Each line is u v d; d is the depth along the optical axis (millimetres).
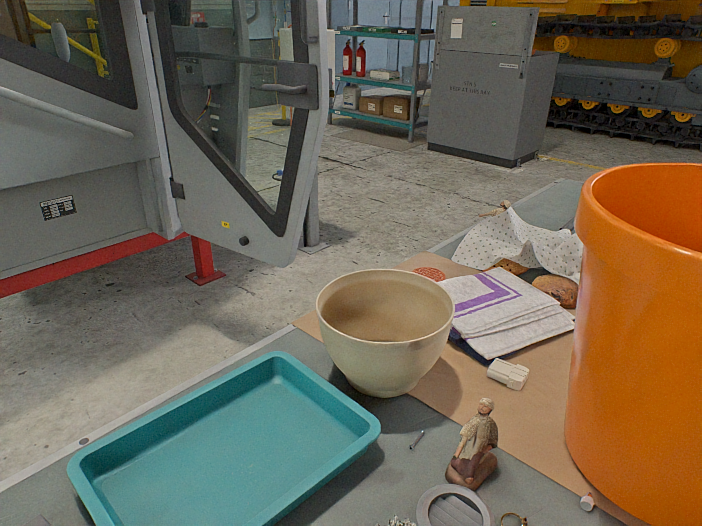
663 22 4778
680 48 5259
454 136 4663
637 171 508
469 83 4390
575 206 1177
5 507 476
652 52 5432
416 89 4921
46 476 506
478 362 667
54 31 1784
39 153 1623
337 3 6935
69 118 1599
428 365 569
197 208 1927
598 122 5560
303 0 1269
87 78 1651
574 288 791
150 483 495
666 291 350
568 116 5760
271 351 686
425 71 5140
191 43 2371
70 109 1648
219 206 1846
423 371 572
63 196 1831
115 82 1717
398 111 5263
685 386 378
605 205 501
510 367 636
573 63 5524
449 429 565
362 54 5369
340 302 657
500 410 590
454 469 503
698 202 521
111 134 1716
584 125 5566
